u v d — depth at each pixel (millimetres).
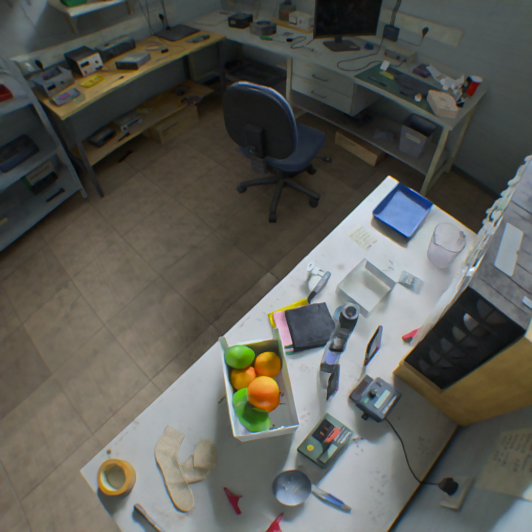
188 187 2490
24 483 1453
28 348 1832
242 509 825
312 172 2508
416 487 840
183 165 2620
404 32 2082
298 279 1209
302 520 808
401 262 1243
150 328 1924
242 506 830
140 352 1847
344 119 2592
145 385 1752
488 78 1912
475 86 1815
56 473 1475
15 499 1421
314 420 964
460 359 761
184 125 2836
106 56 2133
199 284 2072
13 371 1752
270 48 2161
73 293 2039
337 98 2148
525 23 1665
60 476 1468
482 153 2292
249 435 812
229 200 2414
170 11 2387
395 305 1154
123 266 2142
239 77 2983
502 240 663
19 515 1391
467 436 844
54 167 2527
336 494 844
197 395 1004
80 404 1673
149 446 915
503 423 704
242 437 831
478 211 2384
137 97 2758
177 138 2815
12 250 2231
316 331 1085
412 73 2003
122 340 1882
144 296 2031
